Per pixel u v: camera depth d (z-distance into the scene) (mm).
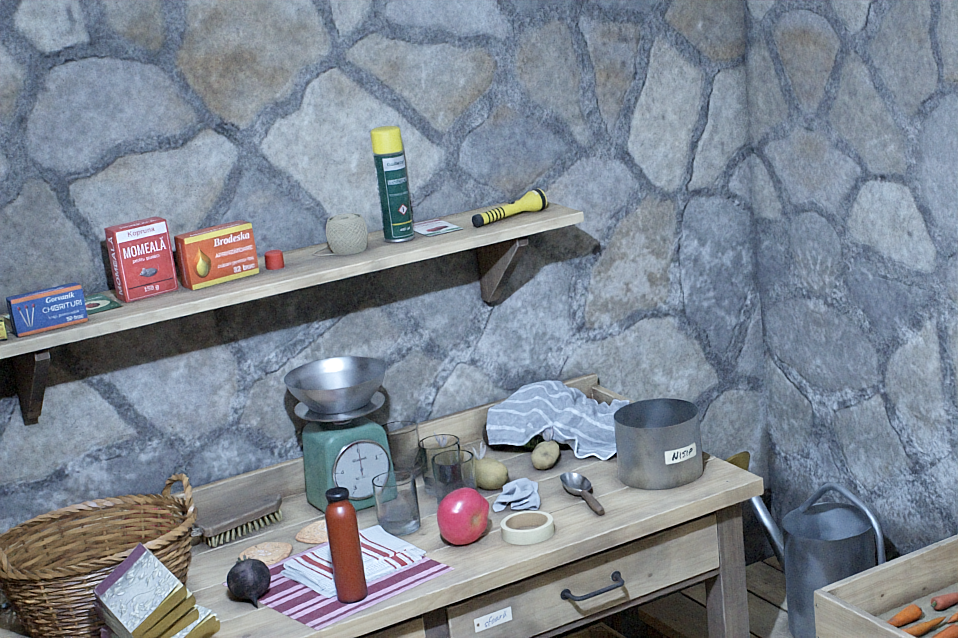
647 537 3357
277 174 3360
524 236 3493
